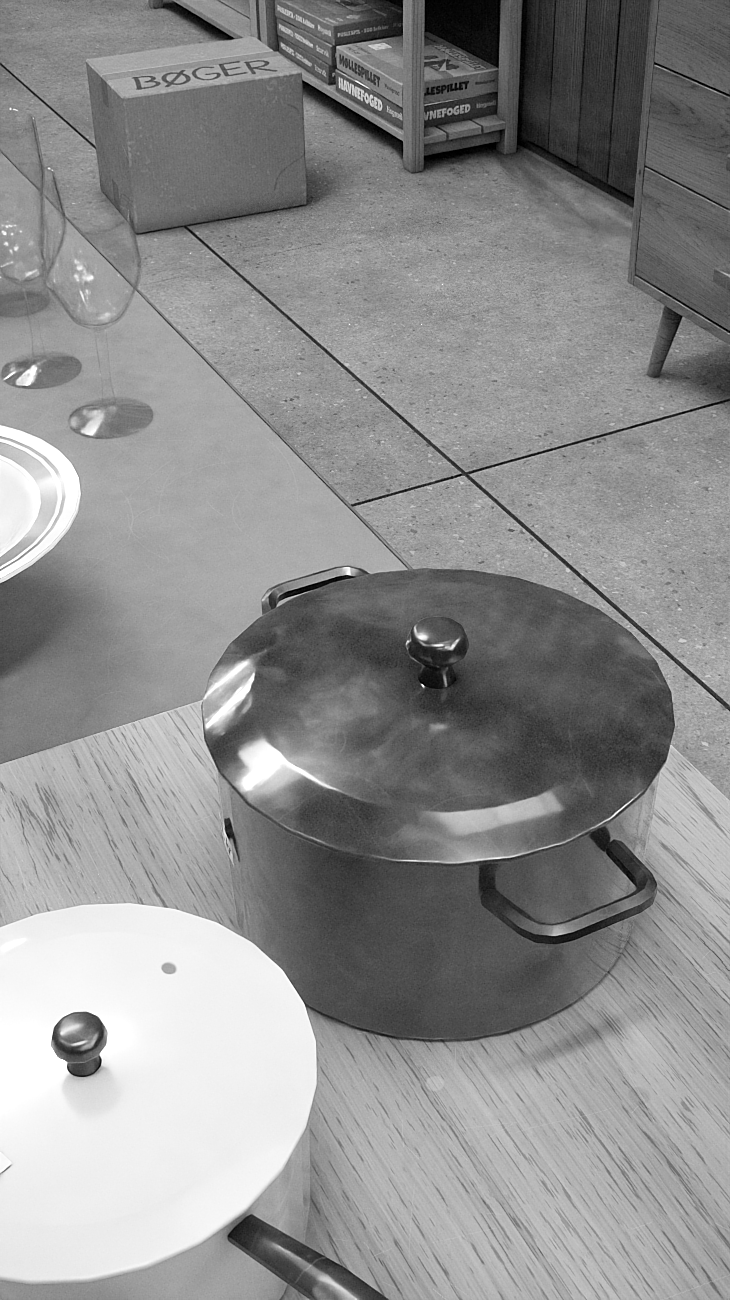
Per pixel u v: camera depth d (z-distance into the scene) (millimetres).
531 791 635
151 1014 584
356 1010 684
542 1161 638
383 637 717
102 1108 550
